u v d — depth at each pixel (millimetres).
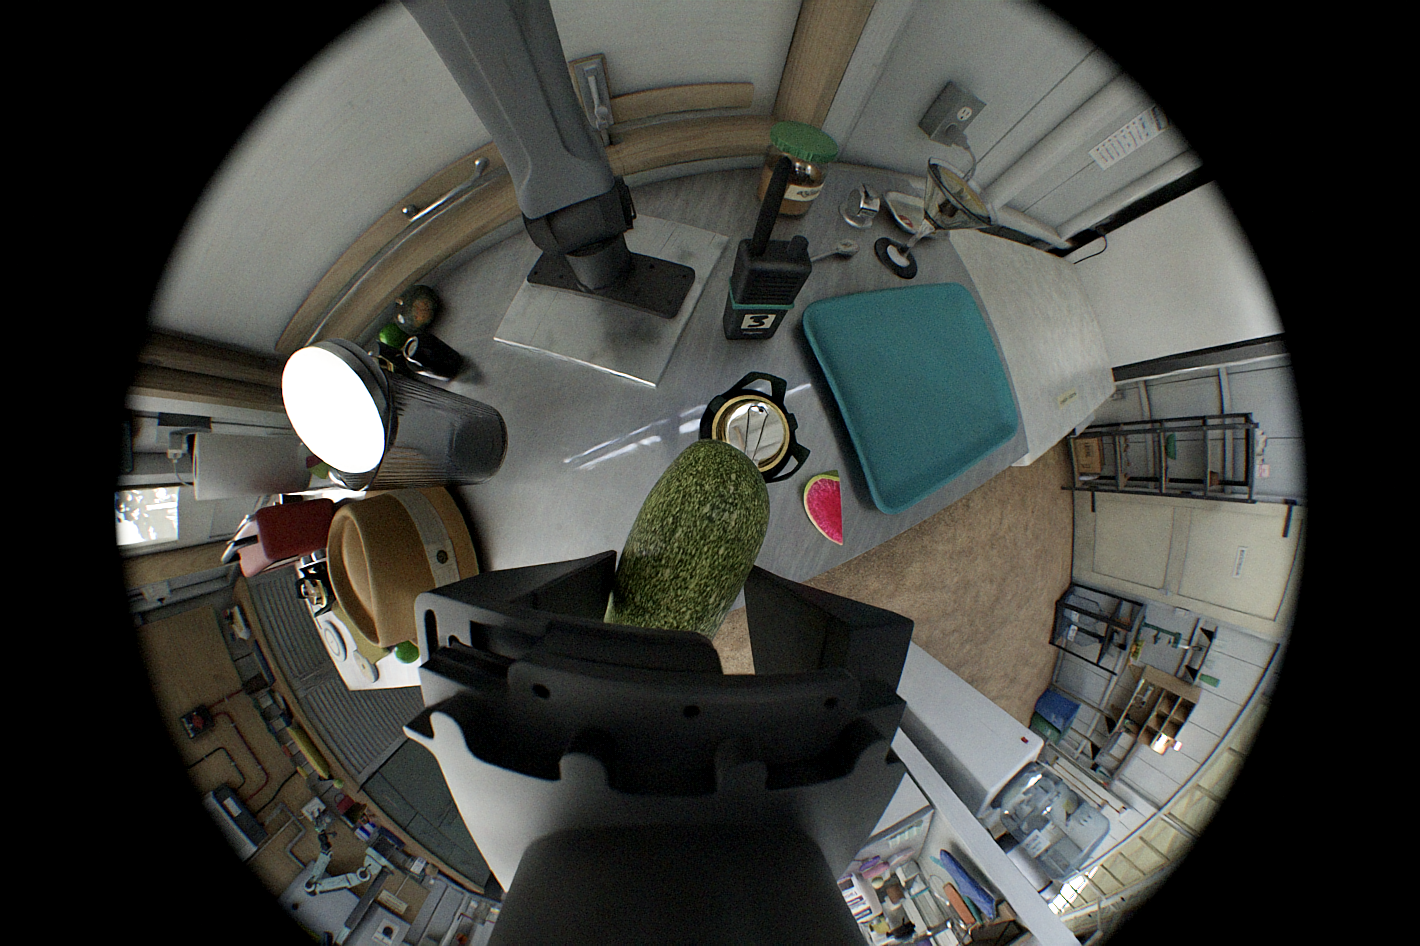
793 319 286
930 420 305
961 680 877
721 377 286
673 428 286
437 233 196
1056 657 1647
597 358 261
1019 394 365
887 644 53
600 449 282
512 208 209
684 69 123
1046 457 1376
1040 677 1633
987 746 538
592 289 244
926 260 292
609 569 109
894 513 289
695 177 259
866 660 52
